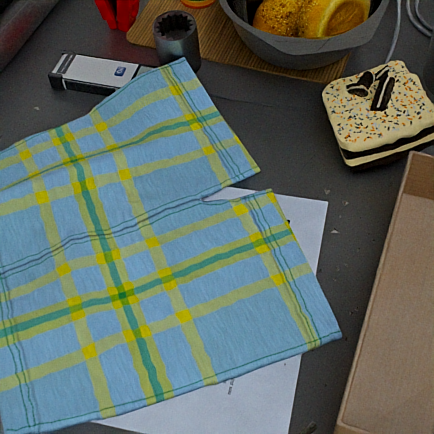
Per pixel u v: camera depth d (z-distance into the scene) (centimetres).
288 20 61.3
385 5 58.0
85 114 61.5
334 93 55.3
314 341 46.3
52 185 54.0
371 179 55.1
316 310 47.6
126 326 47.5
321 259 50.8
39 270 50.8
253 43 59.5
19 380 45.8
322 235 52.1
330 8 55.9
